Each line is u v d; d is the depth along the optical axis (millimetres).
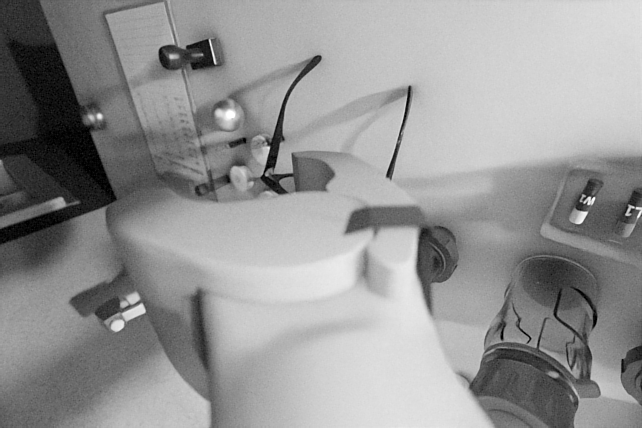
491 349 208
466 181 283
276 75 375
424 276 103
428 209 319
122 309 518
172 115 563
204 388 125
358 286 86
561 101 219
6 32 1414
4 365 545
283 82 373
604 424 293
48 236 866
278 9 336
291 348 68
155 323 125
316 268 77
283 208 103
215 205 108
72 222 925
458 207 298
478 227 293
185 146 579
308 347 67
